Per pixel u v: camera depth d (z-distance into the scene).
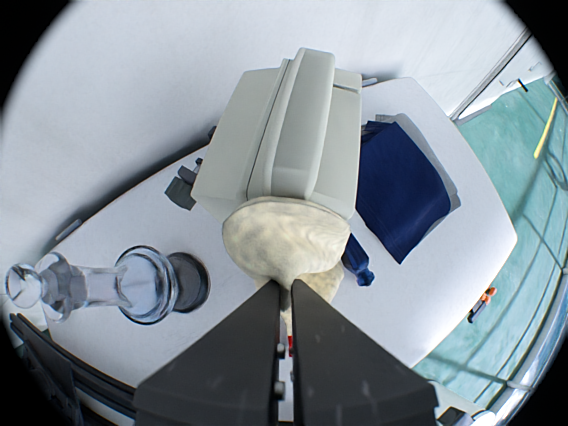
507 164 1.119
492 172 1.077
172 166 0.316
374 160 0.308
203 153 0.322
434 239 0.301
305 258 0.112
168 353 0.239
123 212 0.290
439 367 0.748
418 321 0.266
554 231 0.999
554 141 1.419
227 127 0.147
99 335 0.232
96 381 0.180
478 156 1.100
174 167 0.314
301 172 0.090
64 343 0.214
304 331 0.055
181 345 0.245
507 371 0.695
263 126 0.126
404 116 0.322
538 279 0.875
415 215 0.284
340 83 0.139
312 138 0.090
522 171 1.125
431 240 0.300
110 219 0.286
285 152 0.089
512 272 0.889
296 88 0.094
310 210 0.098
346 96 0.135
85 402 0.183
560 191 1.152
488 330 0.793
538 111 1.553
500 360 0.728
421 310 0.270
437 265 0.290
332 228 0.119
